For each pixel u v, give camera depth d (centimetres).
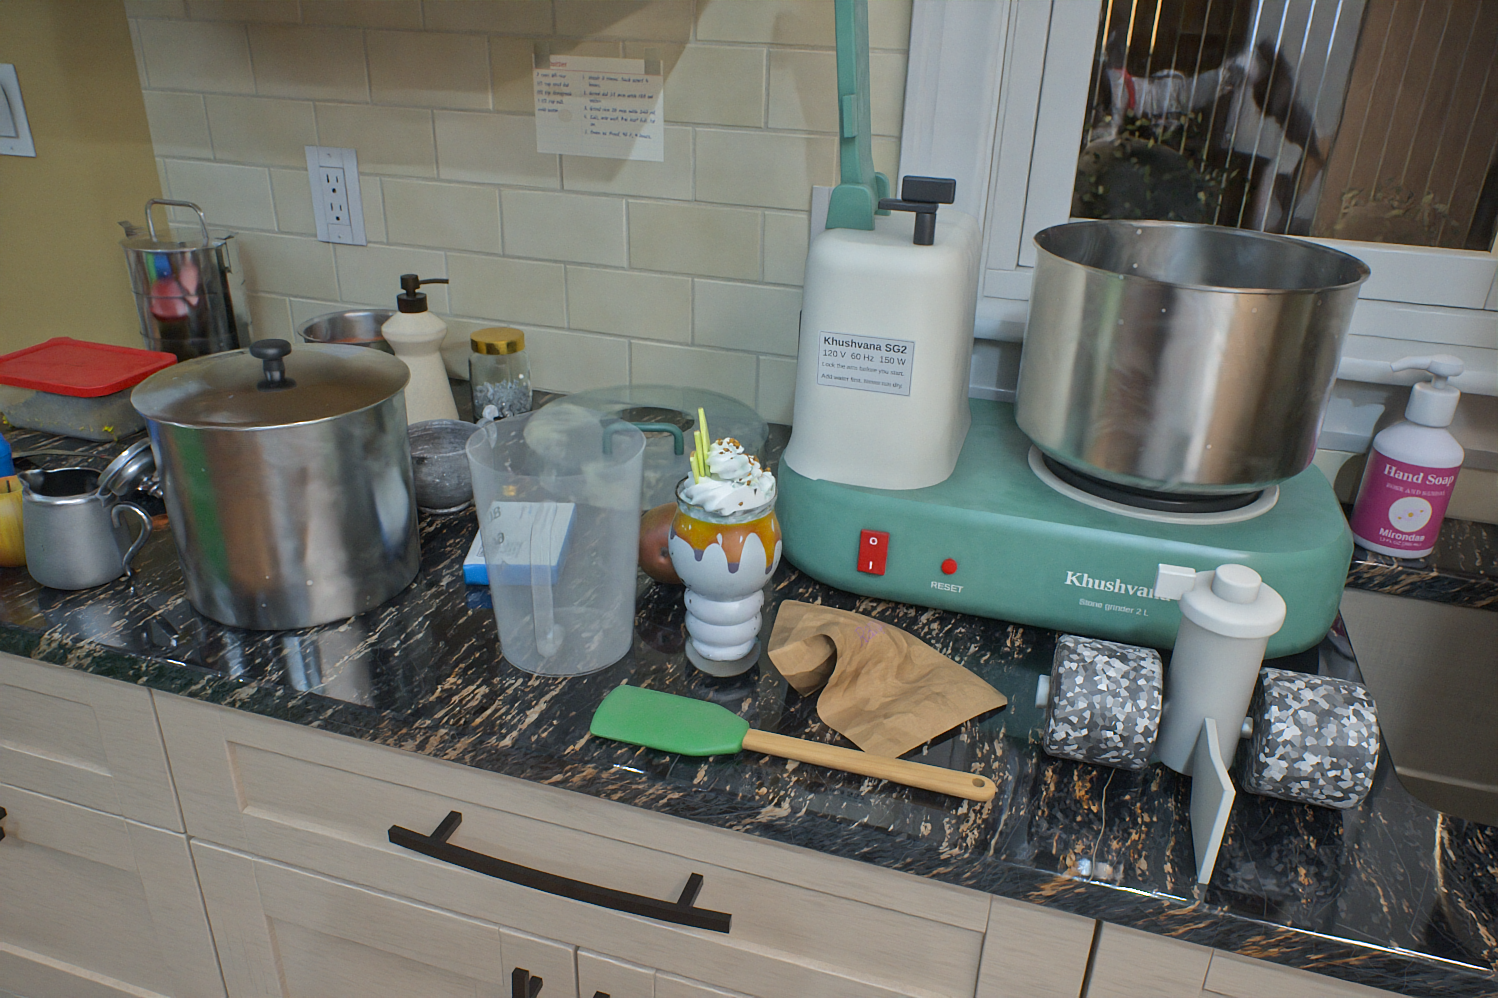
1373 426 105.8
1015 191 110.8
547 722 73.8
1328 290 73.2
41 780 94.4
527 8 115.2
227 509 78.3
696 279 121.9
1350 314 77.5
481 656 80.8
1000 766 71.0
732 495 71.6
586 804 75.4
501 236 127.2
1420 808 68.5
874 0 104.7
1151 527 81.2
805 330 85.4
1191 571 65.2
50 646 82.3
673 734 71.5
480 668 79.4
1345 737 64.1
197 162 135.8
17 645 83.5
